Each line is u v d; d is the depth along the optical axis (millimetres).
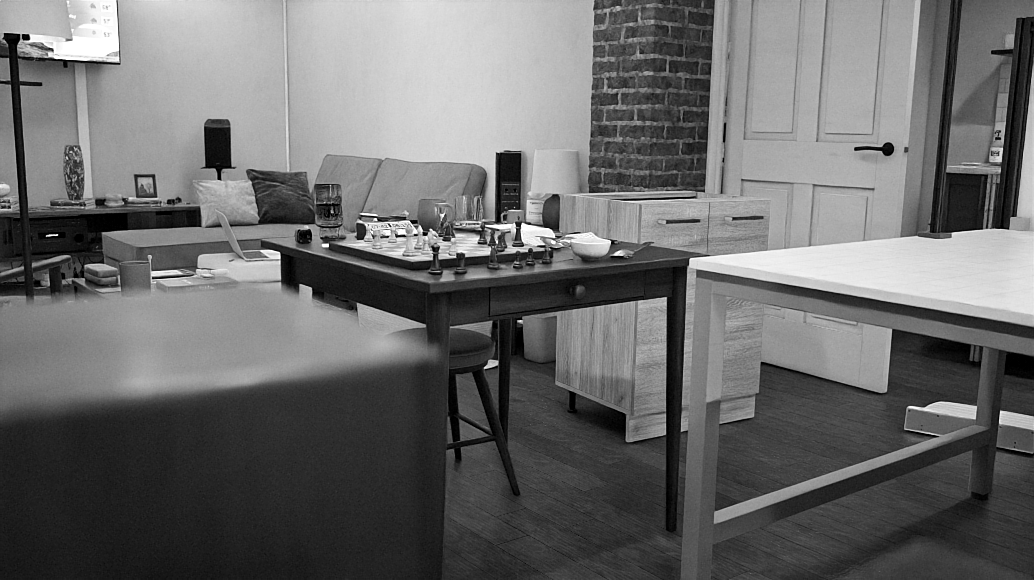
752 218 3324
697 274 1970
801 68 4106
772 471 3014
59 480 225
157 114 6651
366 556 277
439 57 5555
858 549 2462
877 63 3804
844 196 3978
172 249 5217
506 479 2904
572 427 3419
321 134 6832
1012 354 4682
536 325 4299
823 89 4025
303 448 260
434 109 5645
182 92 6734
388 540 280
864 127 3874
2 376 239
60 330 292
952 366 4418
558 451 3163
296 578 265
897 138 3753
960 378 4204
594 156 4470
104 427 229
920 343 4889
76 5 6109
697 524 2032
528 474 2949
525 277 2066
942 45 5413
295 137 7176
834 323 4079
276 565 261
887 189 3807
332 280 2366
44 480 223
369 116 6263
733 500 2773
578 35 4595
